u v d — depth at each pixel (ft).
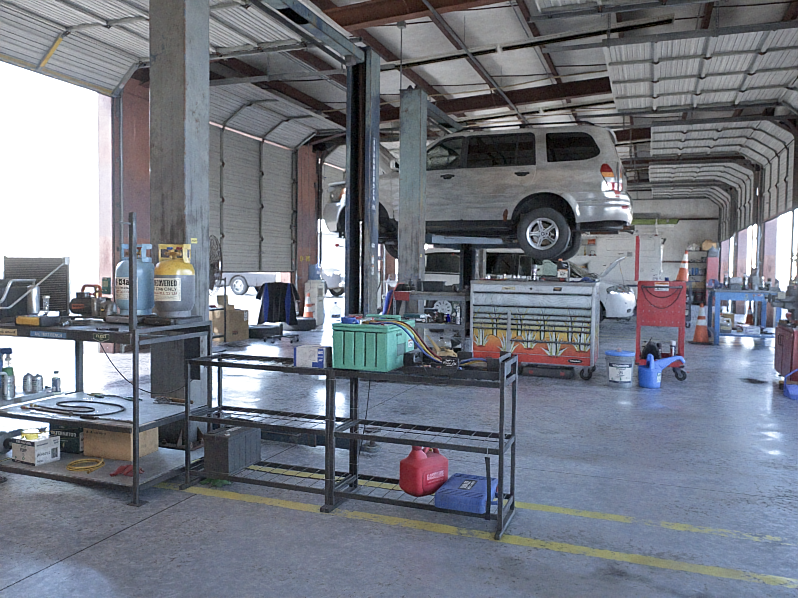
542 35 33.504
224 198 37.926
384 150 36.250
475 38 33.721
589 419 18.329
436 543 9.949
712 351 34.283
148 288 13.035
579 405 20.202
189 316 12.849
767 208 47.818
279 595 8.318
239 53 27.809
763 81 31.643
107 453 12.919
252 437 12.648
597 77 41.196
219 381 13.130
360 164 24.680
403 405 19.865
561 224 29.876
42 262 14.421
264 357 12.777
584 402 20.669
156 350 15.165
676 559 9.505
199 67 15.076
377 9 27.403
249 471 13.308
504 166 30.809
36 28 24.834
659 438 16.352
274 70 37.186
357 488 12.167
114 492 11.983
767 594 8.508
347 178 24.637
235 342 33.980
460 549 9.748
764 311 40.522
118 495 11.831
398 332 11.283
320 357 11.346
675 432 16.981
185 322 12.639
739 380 25.241
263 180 41.670
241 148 39.334
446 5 26.372
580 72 40.041
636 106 36.782
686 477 13.289
